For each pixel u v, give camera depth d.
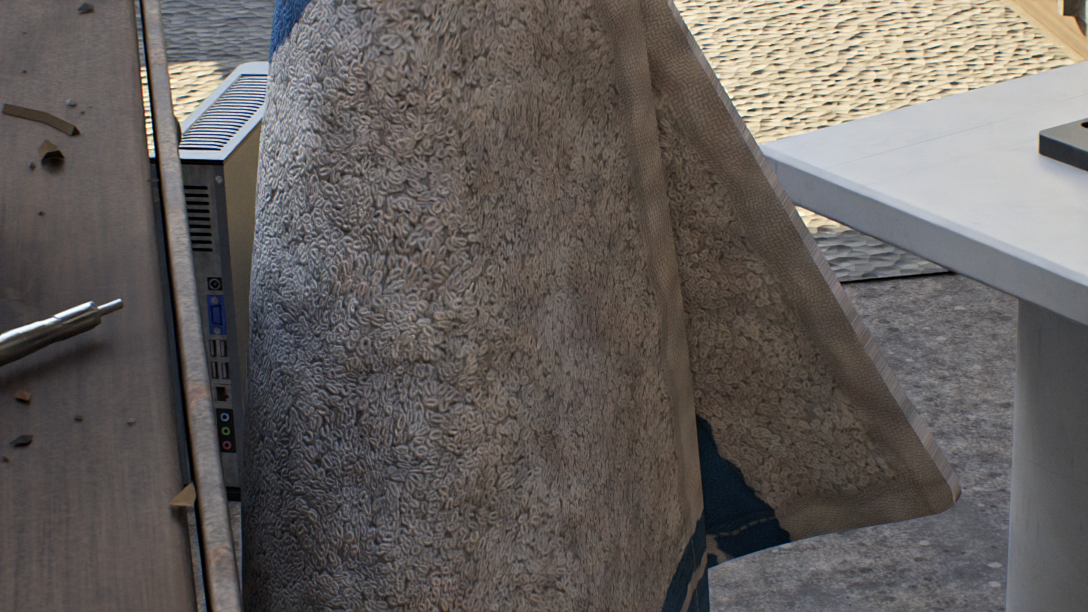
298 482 0.501
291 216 0.493
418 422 0.491
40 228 0.473
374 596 0.498
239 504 2.286
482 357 0.495
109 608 0.341
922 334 2.587
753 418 0.582
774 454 0.586
